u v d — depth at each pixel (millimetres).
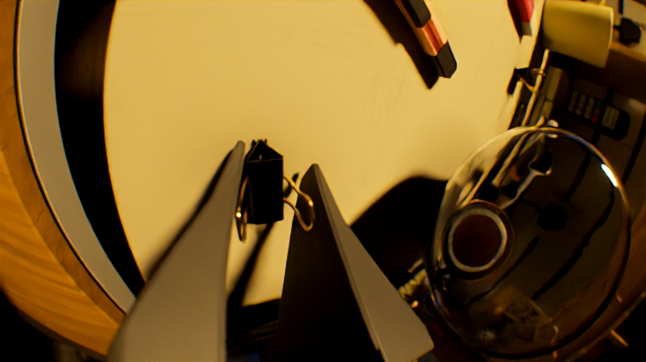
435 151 140
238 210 55
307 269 64
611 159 172
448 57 98
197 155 72
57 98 457
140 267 74
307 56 77
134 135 57
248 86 71
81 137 581
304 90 81
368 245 156
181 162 70
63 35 397
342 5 74
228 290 111
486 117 163
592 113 177
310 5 69
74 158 576
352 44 82
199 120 68
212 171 77
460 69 119
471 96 137
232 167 59
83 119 570
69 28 407
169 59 56
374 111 101
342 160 104
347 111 94
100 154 660
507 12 125
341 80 87
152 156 63
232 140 76
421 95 111
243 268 107
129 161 59
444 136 138
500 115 180
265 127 80
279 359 56
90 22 463
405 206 153
